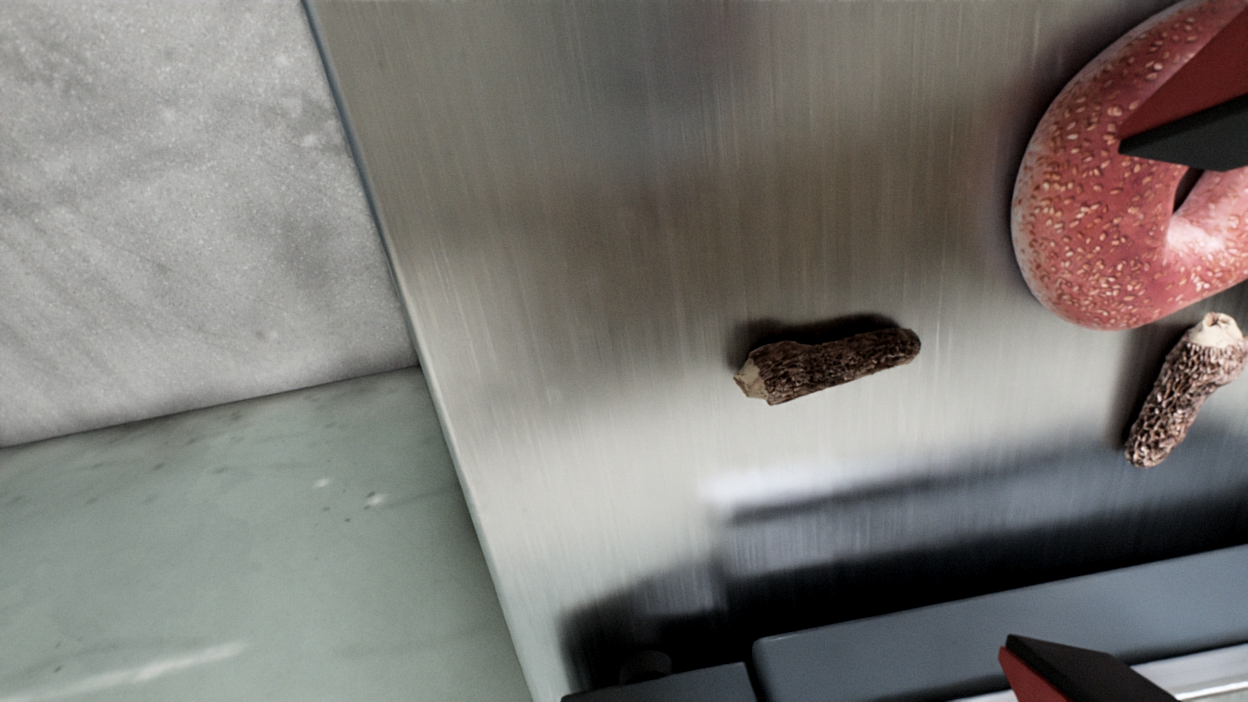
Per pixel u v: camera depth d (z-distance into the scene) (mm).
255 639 659
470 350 199
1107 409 228
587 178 179
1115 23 172
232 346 1141
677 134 176
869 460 229
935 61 173
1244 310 215
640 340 202
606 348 202
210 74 954
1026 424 228
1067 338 214
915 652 227
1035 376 220
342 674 601
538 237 185
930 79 175
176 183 1016
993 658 220
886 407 220
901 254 196
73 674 660
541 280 191
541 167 177
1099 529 253
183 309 1105
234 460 995
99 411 1174
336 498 856
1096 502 247
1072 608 232
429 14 159
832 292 200
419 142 171
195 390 1172
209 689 613
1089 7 170
